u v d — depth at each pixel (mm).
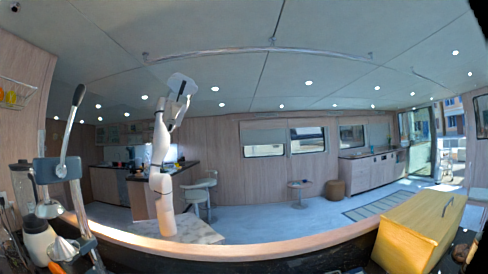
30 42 269
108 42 626
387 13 383
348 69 1117
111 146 3275
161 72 1140
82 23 409
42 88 452
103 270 247
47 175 174
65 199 1681
